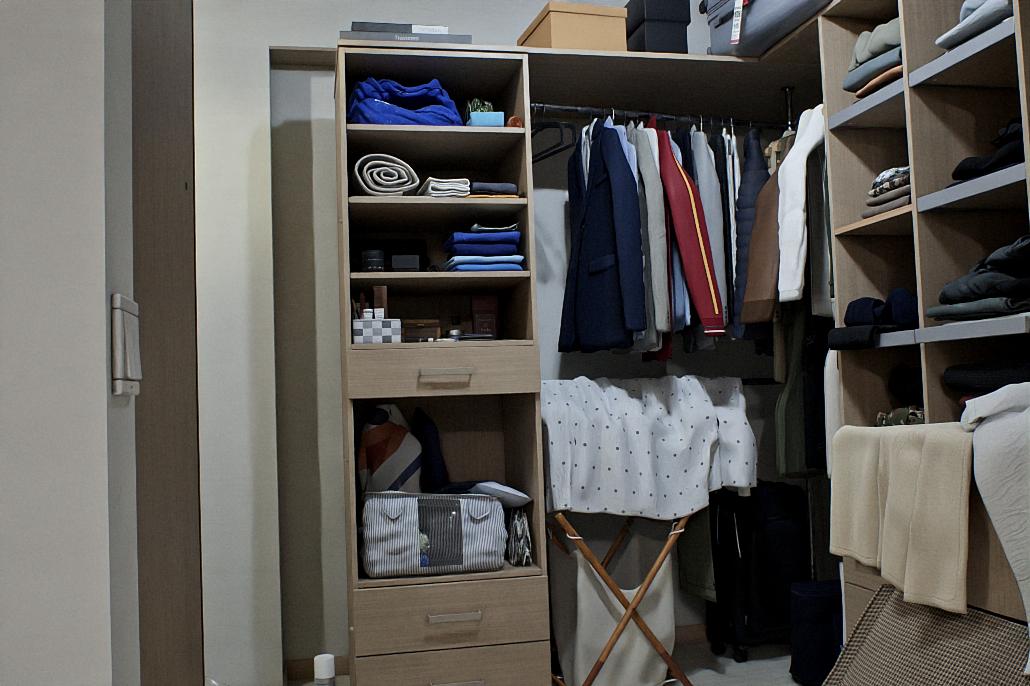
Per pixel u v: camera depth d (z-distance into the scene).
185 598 1.309
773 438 4.042
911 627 1.672
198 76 3.485
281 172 3.693
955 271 2.497
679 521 3.189
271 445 3.458
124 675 0.774
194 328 1.494
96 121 0.750
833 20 2.928
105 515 0.733
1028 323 2.073
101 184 0.748
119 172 0.809
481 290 3.485
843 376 2.859
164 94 1.224
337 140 3.349
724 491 3.648
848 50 2.932
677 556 3.923
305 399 3.659
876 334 2.649
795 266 2.948
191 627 1.361
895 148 2.944
